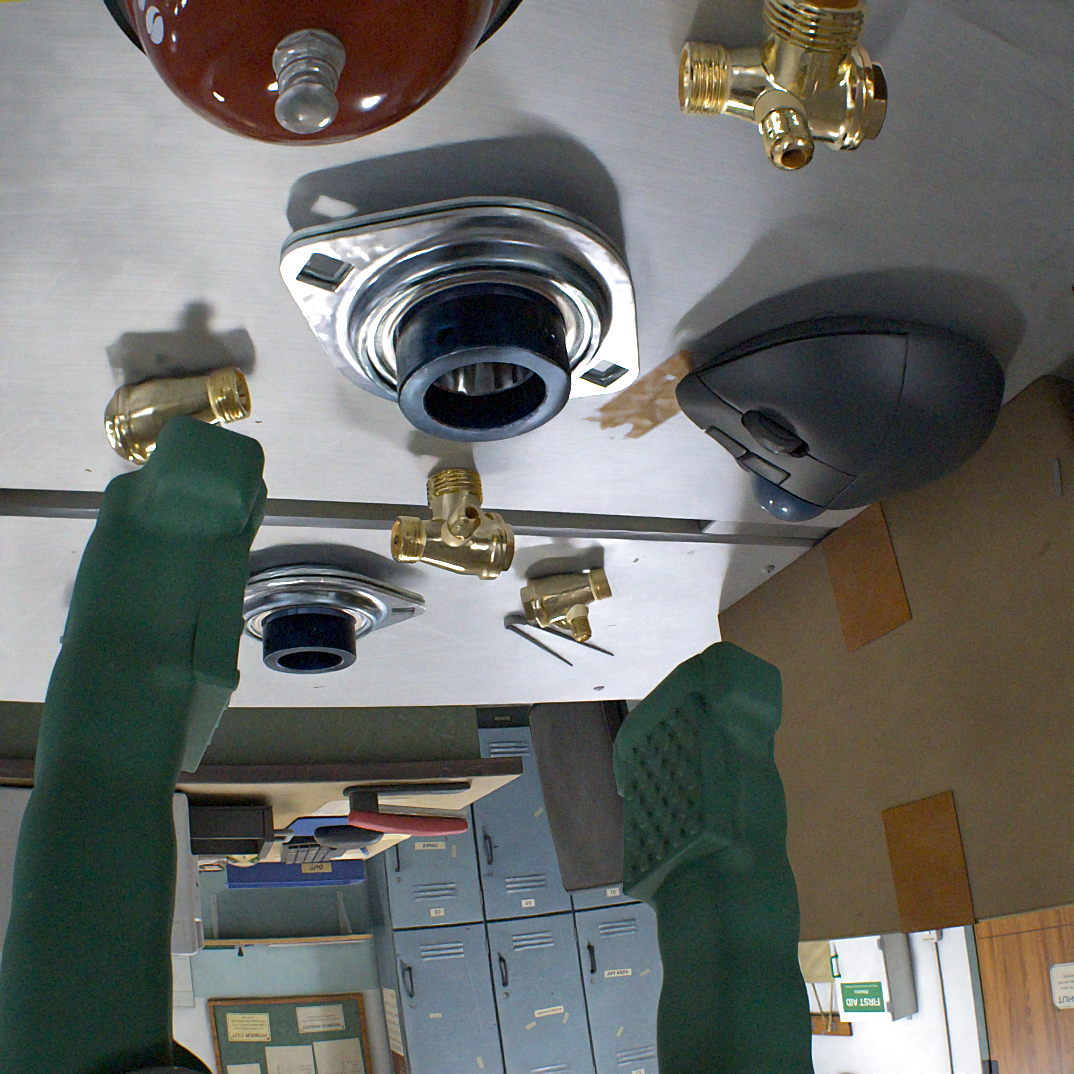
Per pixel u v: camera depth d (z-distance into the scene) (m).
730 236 0.223
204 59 0.104
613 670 0.617
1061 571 0.298
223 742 0.919
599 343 0.231
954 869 0.336
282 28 0.101
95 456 0.276
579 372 0.242
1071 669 0.291
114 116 0.155
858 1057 2.912
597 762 1.604
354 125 0.123
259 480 0.115
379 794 0.977
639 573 0.446
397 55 0.111
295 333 0.237
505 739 3.838
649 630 0.539
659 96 0.177
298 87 0.098
